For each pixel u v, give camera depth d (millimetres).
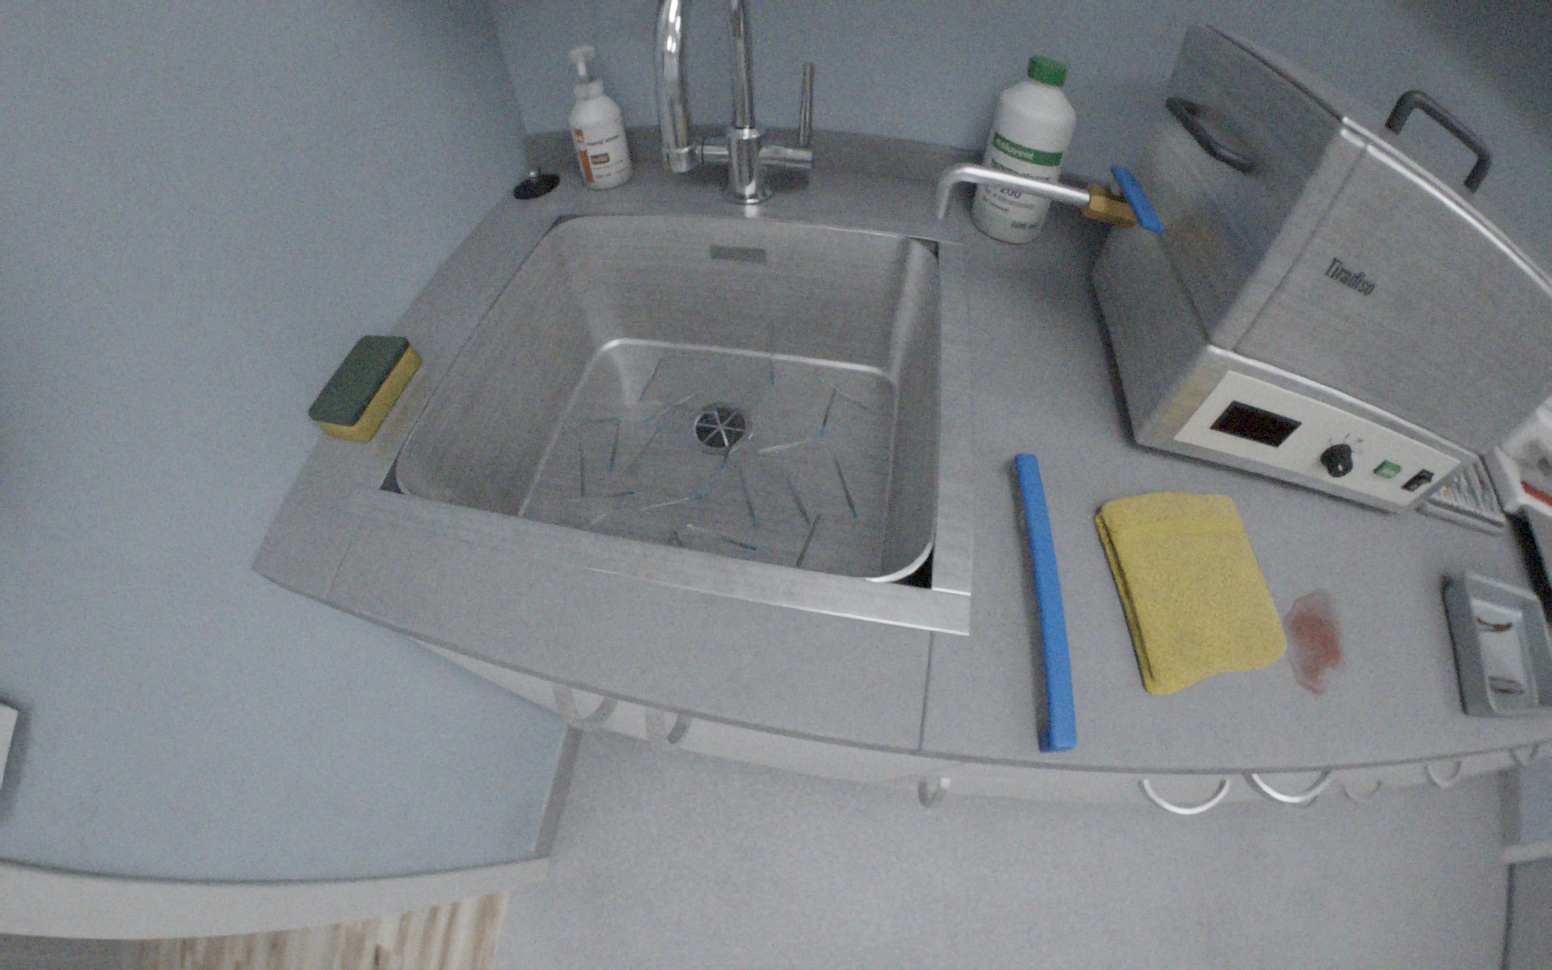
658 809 1045
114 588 214
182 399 258
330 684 439
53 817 138
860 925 917
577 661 306
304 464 386
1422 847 746
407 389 420
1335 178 150
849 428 612
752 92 438
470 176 514
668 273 590
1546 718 195
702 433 613
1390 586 298
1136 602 300
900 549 444
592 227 548
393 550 344
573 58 432
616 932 913
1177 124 275
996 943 874
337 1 256
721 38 460
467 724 696
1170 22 322
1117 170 299
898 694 293
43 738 145
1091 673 292
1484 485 330
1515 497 293
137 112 151
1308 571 312
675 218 526
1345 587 303
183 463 267
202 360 269
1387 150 130
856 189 545
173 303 232
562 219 549
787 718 289
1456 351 177
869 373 652
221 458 302
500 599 325
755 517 560
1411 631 276
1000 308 445
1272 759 251
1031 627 308
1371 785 645
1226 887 853
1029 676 294
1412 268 160
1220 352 265
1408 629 277
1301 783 527
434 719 618
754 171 502
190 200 219
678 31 260
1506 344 149
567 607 323
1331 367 237
